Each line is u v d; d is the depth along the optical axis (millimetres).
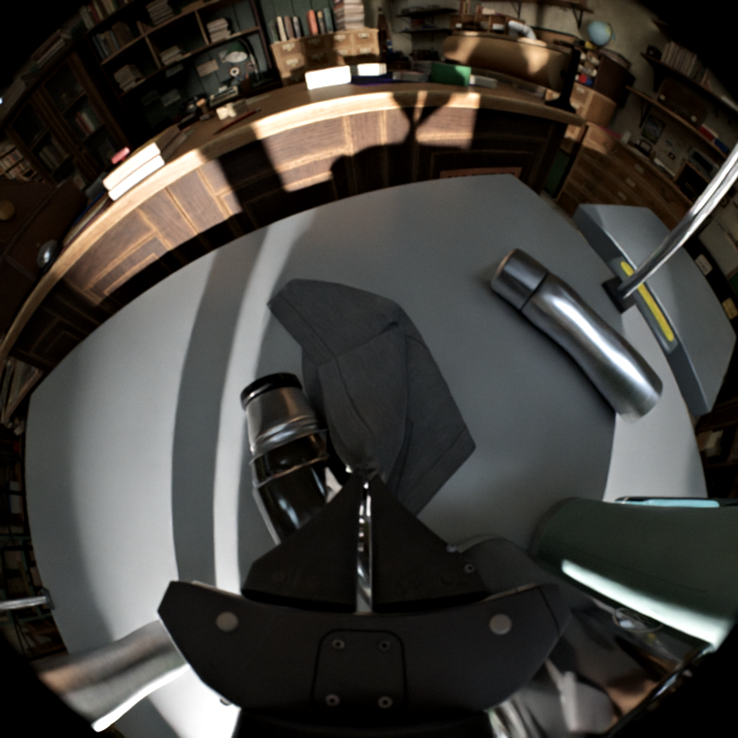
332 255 326
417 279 297
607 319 252
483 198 361
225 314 308
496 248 310
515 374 241
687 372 235
